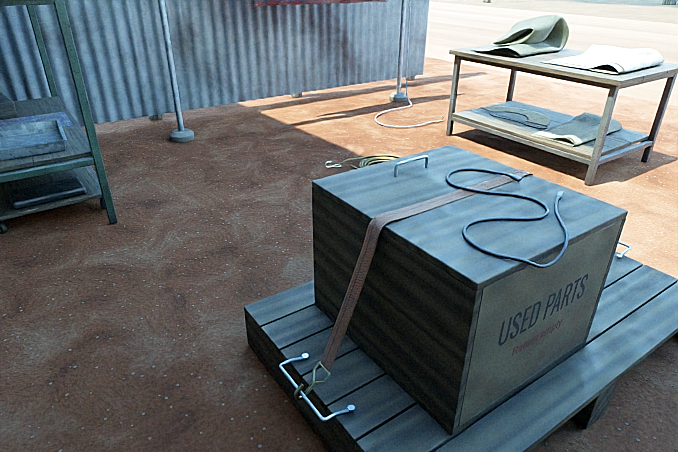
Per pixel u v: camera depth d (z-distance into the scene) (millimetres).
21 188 1939
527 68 2403
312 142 2881
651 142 2541
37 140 1941
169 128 3107
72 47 1649
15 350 1334
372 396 1026
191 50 3185
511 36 2689
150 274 1660
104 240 1860
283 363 1082
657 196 2237
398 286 952
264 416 1144
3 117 2209
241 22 3300
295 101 3723
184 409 1161
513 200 1039
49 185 1966
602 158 2312
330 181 1124
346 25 3761
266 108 3542
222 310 1491
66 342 1363
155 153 2703
